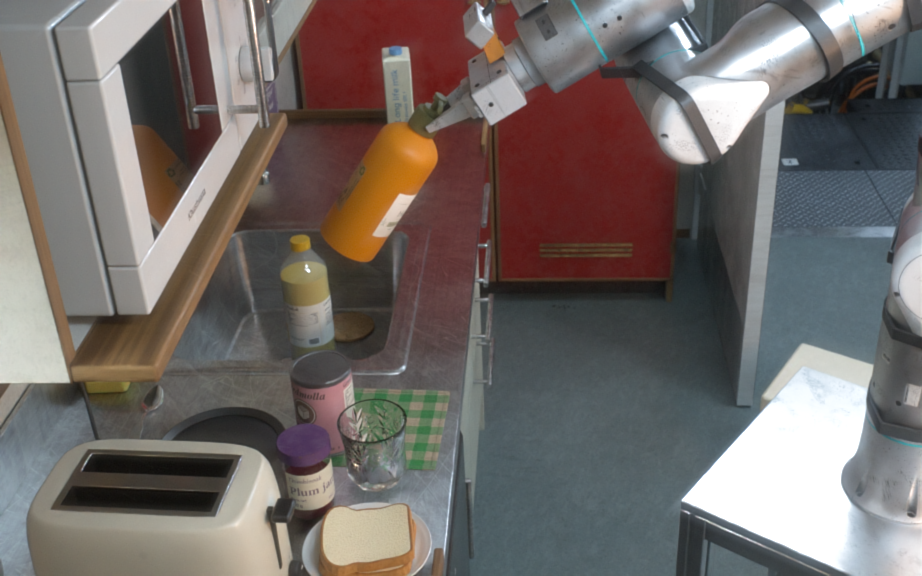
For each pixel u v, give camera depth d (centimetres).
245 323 222.1
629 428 309.6
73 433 165.0
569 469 295.5
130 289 96.4
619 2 127.3
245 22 116.9
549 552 269.4
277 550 128.3
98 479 126.0
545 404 320.3
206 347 201.6
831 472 163.3
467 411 243.2
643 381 328.4
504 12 319.0
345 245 141.3
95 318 100.4
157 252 99.7
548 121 334.8
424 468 155.5
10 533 146.9
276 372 176.4
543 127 335.8
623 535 273.6
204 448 130.3
